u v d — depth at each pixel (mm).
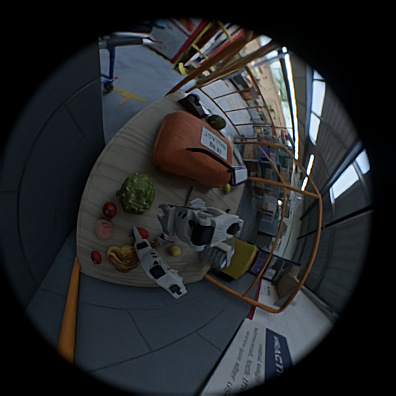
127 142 259
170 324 198
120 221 318
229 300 479
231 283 817
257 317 178
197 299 473
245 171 656
